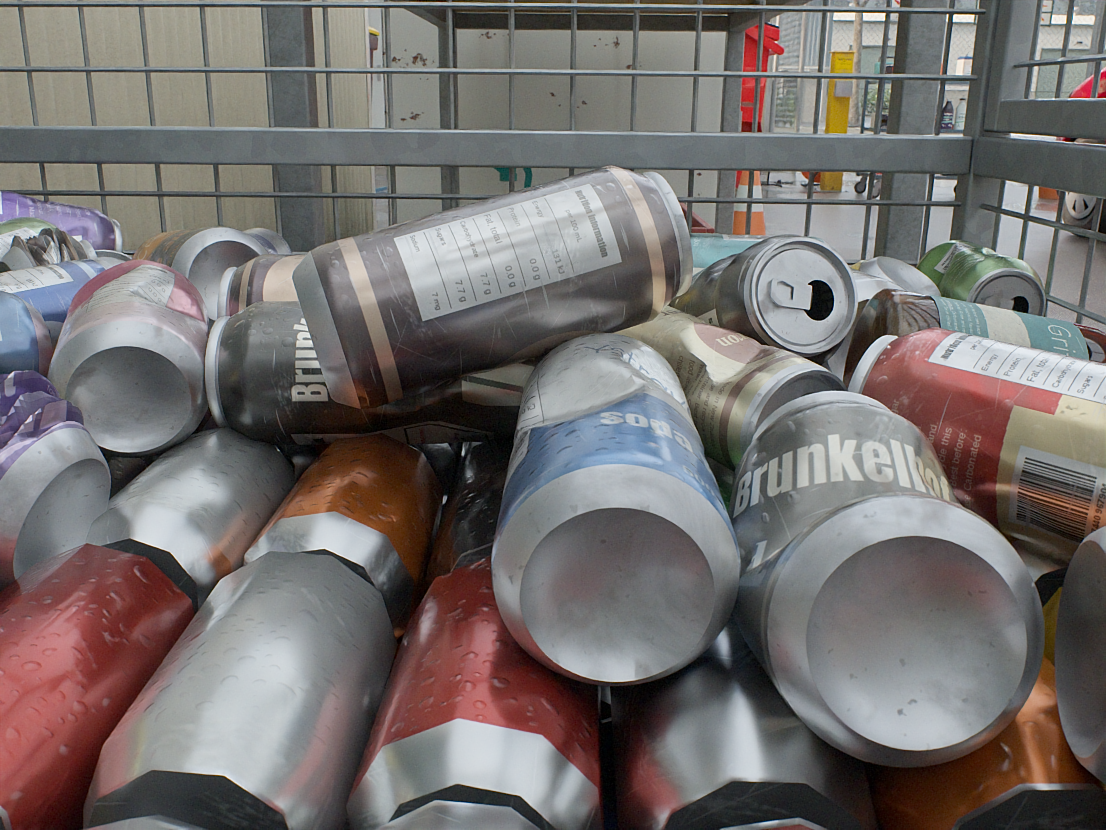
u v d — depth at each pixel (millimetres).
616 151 790
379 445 419
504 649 265
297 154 796
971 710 222
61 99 1796
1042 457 308
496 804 225
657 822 230
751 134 784
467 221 365
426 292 352
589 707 265
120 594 300
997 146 738
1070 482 303
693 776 229
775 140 784
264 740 234
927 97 887
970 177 790
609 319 381
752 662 259
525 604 247
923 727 223
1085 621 238
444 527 380
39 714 249
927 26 869
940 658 227
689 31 1956
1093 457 299
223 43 2619
